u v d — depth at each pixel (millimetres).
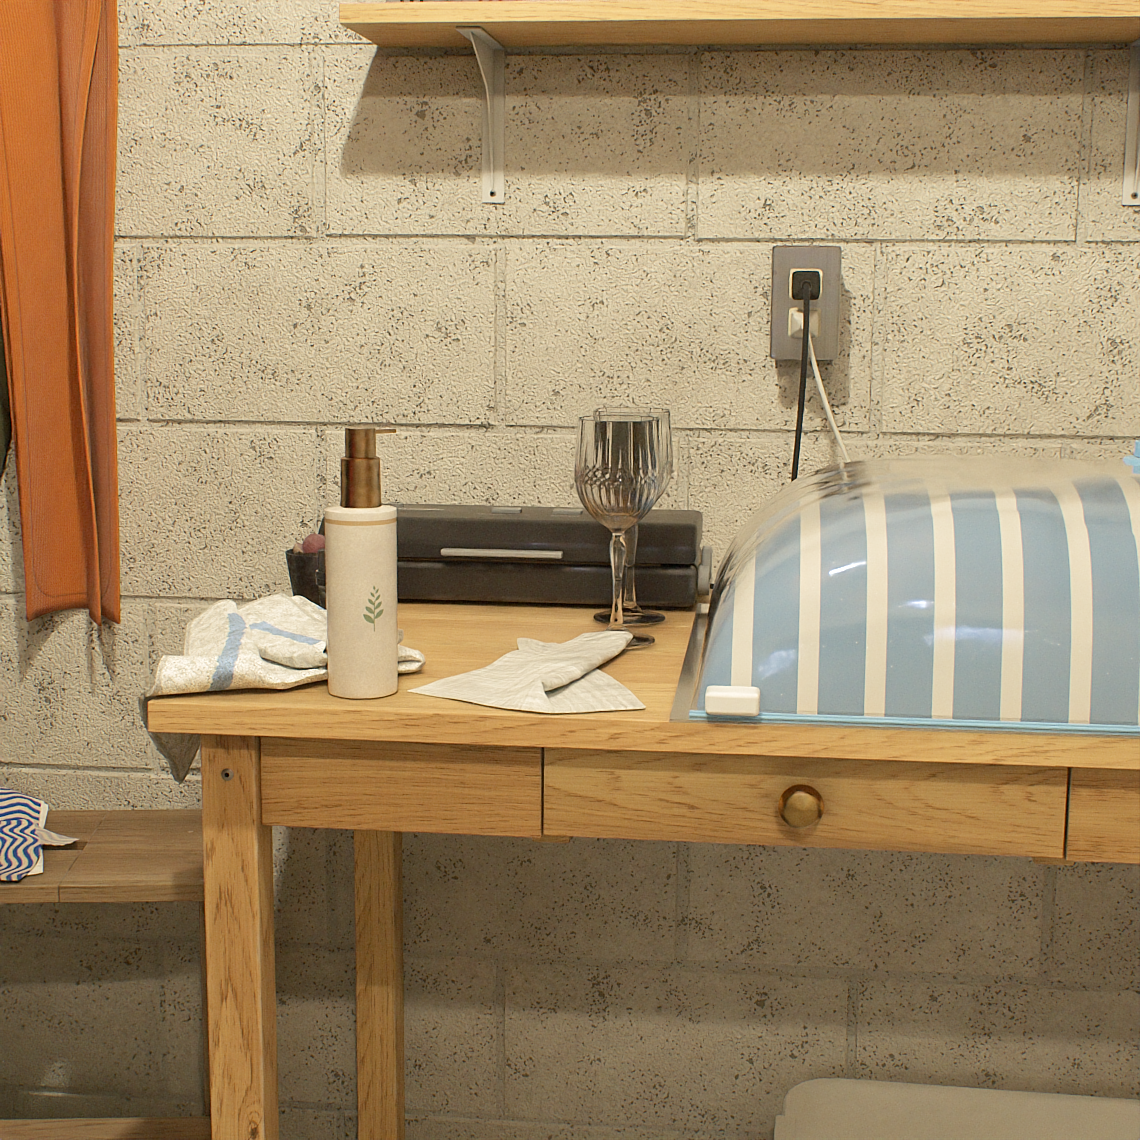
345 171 1868
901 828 1330
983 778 1316
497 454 1899
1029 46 1771
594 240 1854
